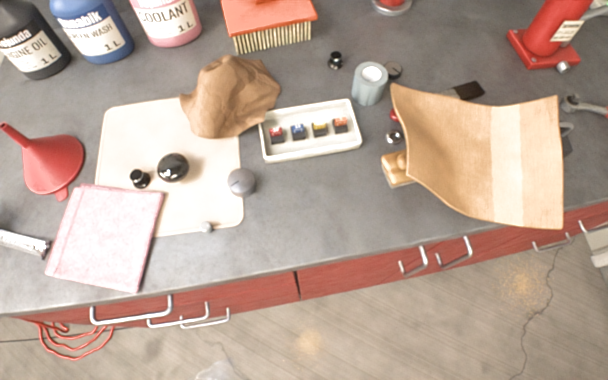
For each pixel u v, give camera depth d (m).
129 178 0.523
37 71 0.590
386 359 1.214
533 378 1.171
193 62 0.624
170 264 0.469
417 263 0.848
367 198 0.511
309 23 0.610
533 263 1.356
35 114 0.579
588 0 0.481
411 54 0.632
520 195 0.503
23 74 0.622
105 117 0.571
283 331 1.256
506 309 1.281
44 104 0.588
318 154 0.535
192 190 0.514
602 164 0.537
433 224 0.494
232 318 1.274
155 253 0.476
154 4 0.543
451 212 0.502
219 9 0.685
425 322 1.267
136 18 0.679
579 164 0.537
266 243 0.482
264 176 0.526
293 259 0.473
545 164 0.494
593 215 0.796
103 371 1.183
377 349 1.229
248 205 0.506
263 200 0.509
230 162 0.534
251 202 0.508
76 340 1.226
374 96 0.559
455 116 0.559
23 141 0.455
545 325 1.251
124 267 0.458
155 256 0.474
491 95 0.594
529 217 0.491
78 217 0.488
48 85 0.607
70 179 0.516
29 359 1.185
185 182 0.520
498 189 0.512
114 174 0.525
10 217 0.496
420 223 0.495
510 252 1.186
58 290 0.451
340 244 0.482
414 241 0.484
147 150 0.543
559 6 0.518
